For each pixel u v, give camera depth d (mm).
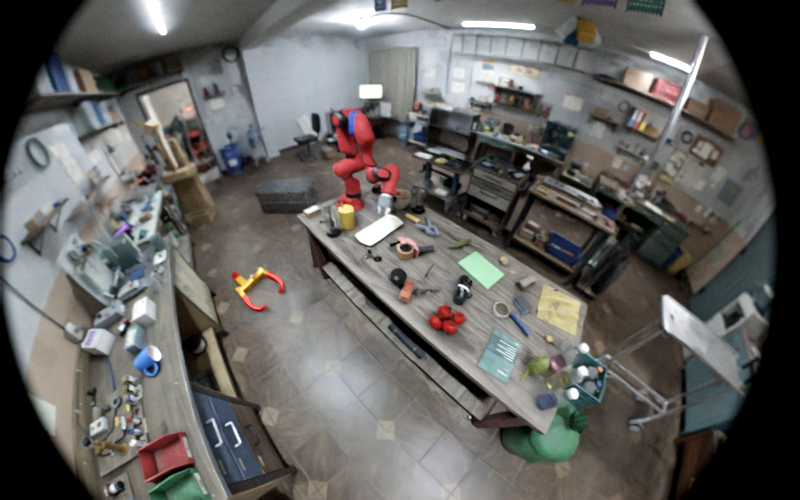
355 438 1090
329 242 1324
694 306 1468
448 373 1241
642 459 680
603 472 727
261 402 1197
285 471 810
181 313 1138
